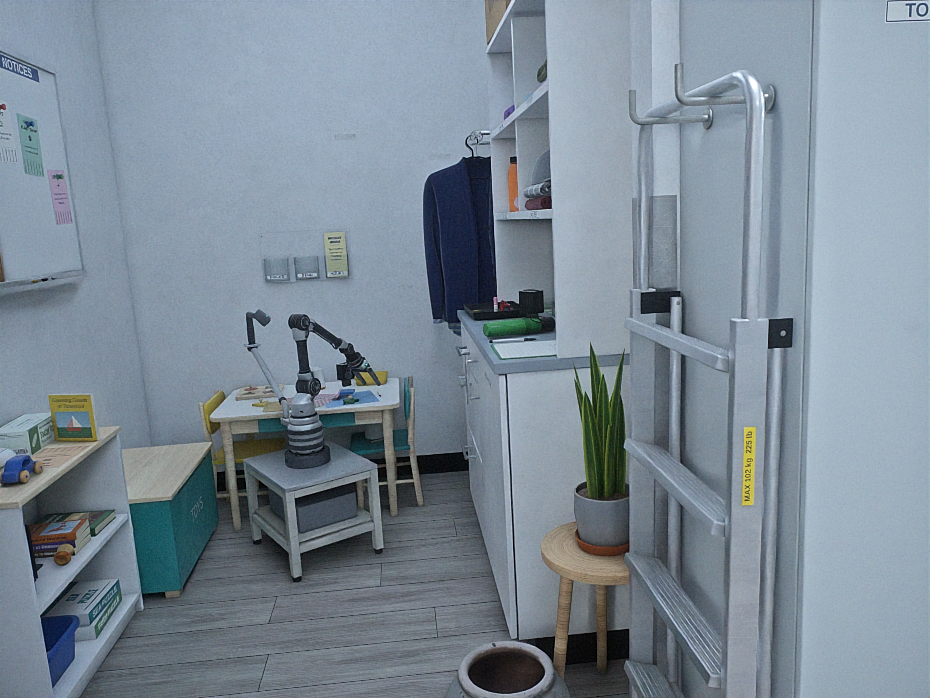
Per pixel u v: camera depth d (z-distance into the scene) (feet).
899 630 3.424
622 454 5.779
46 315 8.539
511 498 6.860
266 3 10.774
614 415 5.618
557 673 5.595
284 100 11.026
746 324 3.091
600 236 6.152
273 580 8.813
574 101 5.943
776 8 3.217
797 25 3.063
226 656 7.292
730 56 3.676
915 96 2.997
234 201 11.209
